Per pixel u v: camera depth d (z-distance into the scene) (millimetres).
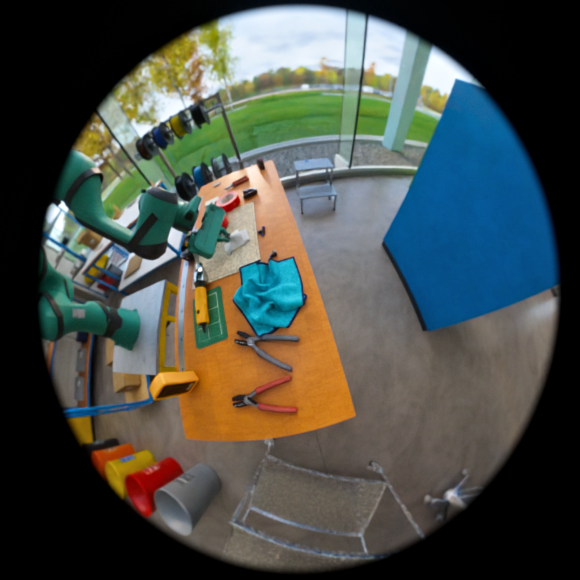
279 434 289
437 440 687
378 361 1063
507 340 825
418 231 913
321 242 1550
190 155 4261
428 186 678
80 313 181
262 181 689
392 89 41338
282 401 322
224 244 528
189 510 325
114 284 1614
